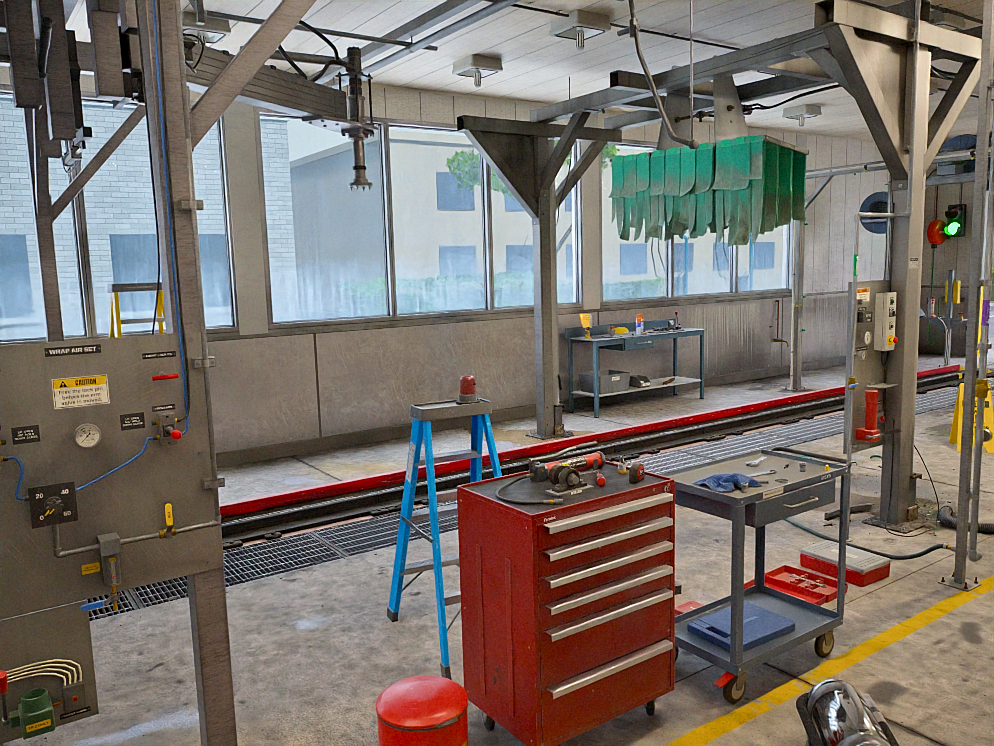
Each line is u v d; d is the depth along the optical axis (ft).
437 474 22.052
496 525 9.097
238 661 12.068
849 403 16.033
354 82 16.194
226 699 8.985
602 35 21.270
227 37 20.432
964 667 11.259
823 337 41.776
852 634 12.338
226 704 8.991
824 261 41.187
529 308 30.559
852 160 41.754
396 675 11.512
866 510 18.254
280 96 13.984
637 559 9.352
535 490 9.562
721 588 14.208
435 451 25.452
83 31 19.576
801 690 10.790
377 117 26.224
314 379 25.826
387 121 26.442
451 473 22.306
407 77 25.296
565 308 31.594
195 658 8.975
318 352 25.816
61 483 7.587
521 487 9.708
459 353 28.920
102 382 7.926
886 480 17.156
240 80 8.471
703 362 33.351
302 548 16.958
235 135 23.644
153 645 12.674
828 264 41.420
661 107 12.199
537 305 26.557
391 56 18.407
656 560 9.707
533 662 8.763
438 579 11.528
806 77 20.458
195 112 8.244
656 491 9.591
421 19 16.974
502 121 24.832
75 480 7.872
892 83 15.702
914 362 16.840
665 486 9.659
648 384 31.776
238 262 24.049
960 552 13.965
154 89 7.963
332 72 20.825
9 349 7.447
